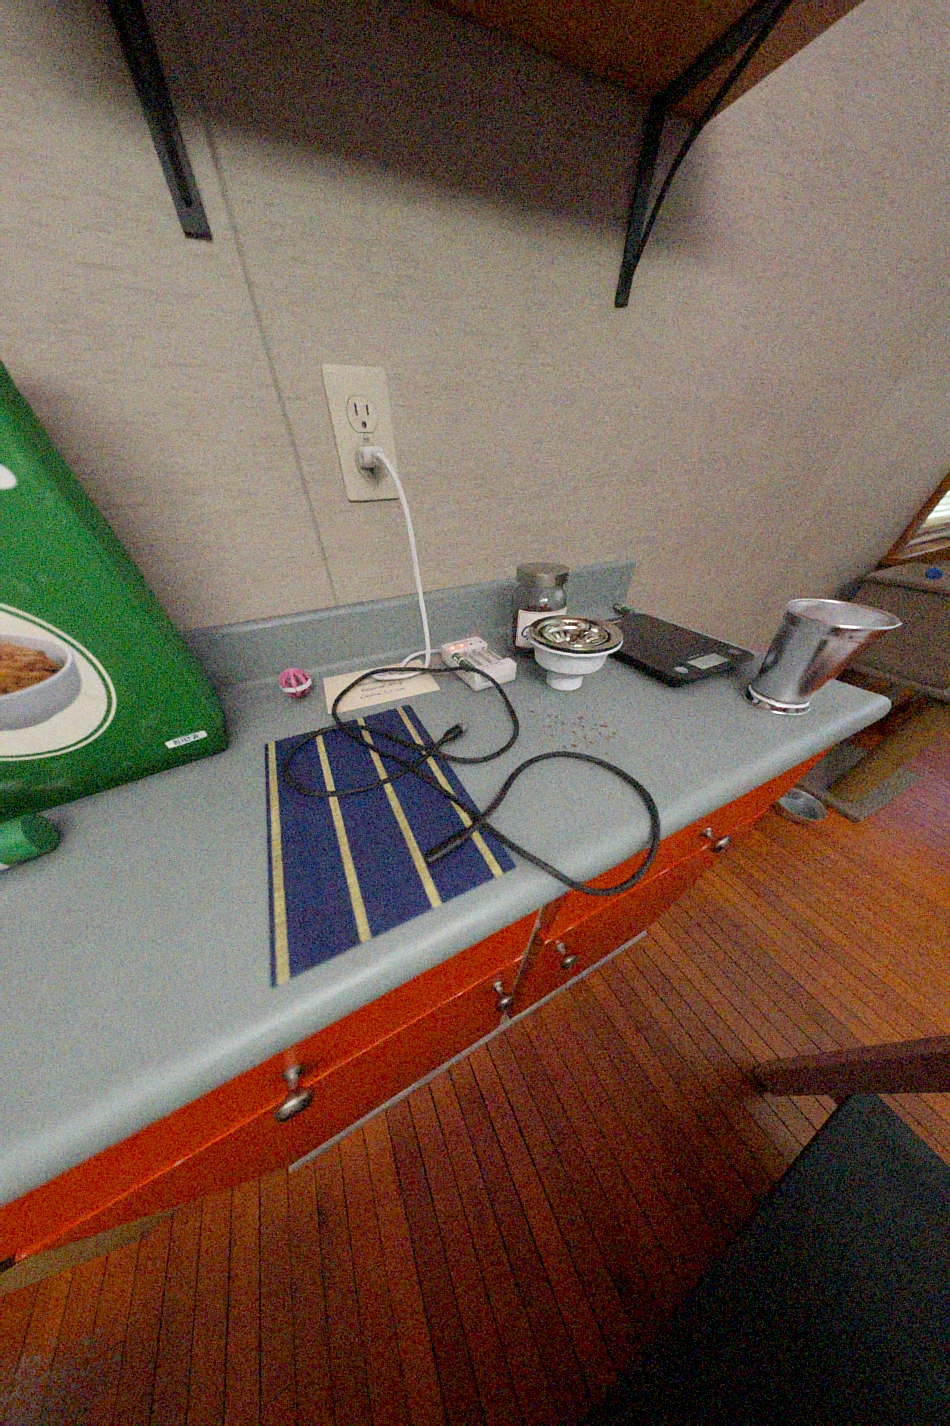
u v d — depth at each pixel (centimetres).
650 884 46.4
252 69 23.2
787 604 34.9
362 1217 60.7
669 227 37.7
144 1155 22.3
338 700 41.9
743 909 100.1
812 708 38.7
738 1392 37.9
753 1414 37.0
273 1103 29.7
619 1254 57.1
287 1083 24.3
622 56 27.9
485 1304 54.0
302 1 22.6
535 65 27.9
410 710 40.4
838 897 102.0
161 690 29.2
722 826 43.6
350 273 30.1
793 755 33.3
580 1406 48.0
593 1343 51.4
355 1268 56.8
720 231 40.0
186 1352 51.7
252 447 33.9
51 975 19.9
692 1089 71.8
